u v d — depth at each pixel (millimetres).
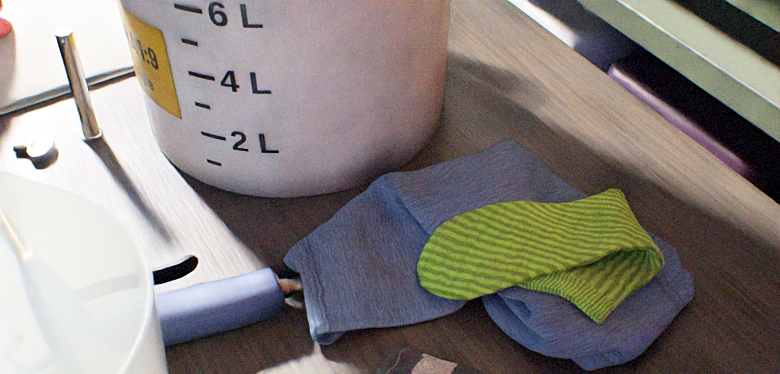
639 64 854
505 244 564
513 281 542
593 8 759
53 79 736
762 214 617
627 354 520
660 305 542
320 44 558
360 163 630
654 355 531
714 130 779
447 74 746
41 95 730
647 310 539
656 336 529
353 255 571
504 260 554
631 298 551
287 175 622
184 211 630
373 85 594
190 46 567
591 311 523
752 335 540
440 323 552
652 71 845
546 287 535
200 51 567
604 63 921
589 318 525
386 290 561
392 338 544
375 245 594
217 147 617
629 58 863
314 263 566
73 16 806
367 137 619
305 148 608
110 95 733
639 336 520
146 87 631
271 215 625
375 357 534
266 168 619
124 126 702
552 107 710
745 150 758
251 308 540
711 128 781
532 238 565
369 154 629
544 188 630
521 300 535
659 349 534
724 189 636
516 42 779
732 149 761
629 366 525
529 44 777
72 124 705
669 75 840
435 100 662
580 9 929
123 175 659
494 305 556
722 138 771
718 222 612
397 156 648
